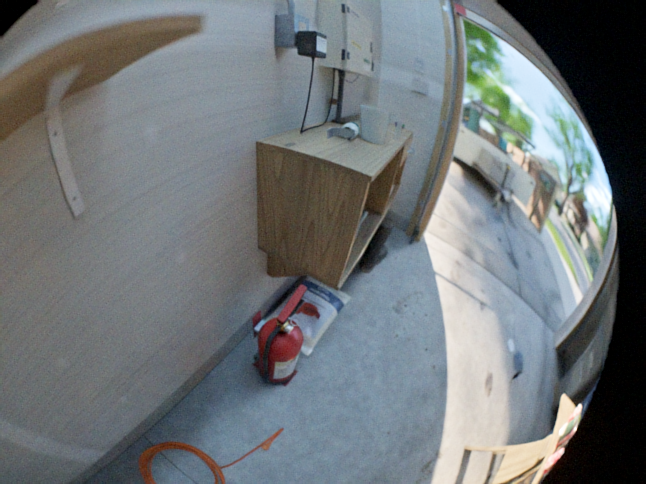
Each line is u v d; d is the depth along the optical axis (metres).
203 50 0.284
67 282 0.311
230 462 0.692
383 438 0.727
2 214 0.147
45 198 0.217
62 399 0.334
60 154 0.205
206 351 0.874
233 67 0.363
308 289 1.222
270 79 0.460
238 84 0.404
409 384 0.899
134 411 0.625
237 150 0.525
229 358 1.042
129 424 0.622
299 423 0.827
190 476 0.618
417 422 0.746
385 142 0.643
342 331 1.135
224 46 0.306
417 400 0.830
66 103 0.163
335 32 0.411
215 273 0.698
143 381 0.615
